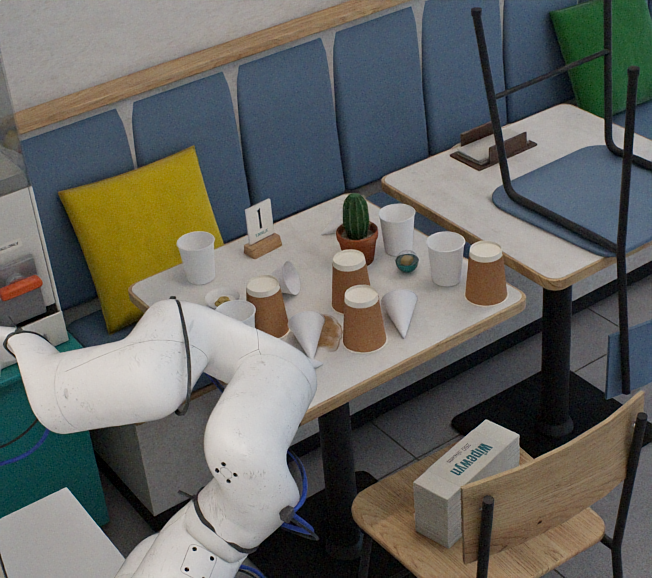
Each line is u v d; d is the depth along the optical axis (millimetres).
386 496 2555
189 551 1332
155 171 3092
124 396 1255
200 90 3159
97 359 1278
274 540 3096
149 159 3143
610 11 2901
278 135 3339
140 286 2731
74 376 1284
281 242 2824
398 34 3452
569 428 3338
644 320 3759
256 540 1333
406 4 3431
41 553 1912
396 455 3345
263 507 1254
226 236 3355
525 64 3758
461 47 3595
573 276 2647
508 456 2484
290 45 3265
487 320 2534
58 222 3059
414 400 3530
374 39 3411
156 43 3106
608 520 3088
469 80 3654
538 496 2153
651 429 3329
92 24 2985
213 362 1346
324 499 3203
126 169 3116
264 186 3370
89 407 1279
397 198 3004
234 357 1335
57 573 1875
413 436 3403
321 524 3129
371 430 3437
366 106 3473
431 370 3469
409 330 2521
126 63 3080
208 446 1243
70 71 3002
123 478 3188
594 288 3747
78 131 3008
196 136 3198
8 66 2906
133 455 3038
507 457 2479
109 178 3072
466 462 2432
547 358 3220
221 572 1343
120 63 3071
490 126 3147
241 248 2830
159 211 3073
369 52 3417
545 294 3124
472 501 2088
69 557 1900
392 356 2454
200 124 3192
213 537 1334
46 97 2994
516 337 3693
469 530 2121
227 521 1314
